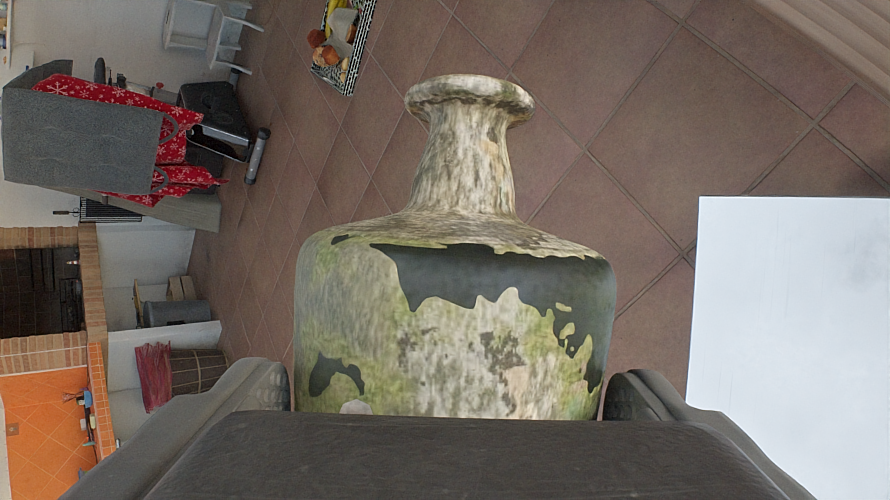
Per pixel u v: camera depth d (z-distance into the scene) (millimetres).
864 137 788
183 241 4294
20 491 2883
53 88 2117
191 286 4357
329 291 103
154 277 4443
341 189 2215
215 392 96
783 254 350
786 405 348
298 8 2525
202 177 2787
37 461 3066
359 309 98
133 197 2692
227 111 2967
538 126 1352
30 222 3480
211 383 3529
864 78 161
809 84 852
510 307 94
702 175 1020
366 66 2023
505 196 127
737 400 377
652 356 1119
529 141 1378
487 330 94
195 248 4295
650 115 1104
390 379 96
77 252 3550
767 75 909
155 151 2499
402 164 1848
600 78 1199
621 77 1156
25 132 2110
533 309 96
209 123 2814
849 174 810
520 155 1405
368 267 98
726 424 88
